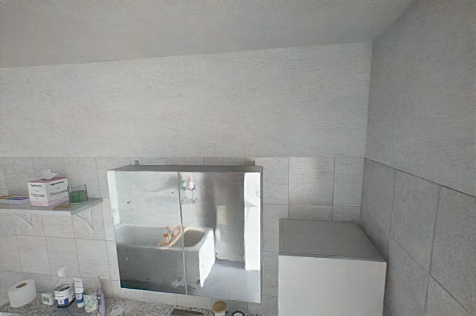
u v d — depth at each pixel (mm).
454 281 486
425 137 588
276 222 1112
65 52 988
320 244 853
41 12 657
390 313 758
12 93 1241
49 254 1378
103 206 1259
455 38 495
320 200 1059
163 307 1270
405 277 668
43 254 1385
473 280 441
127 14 670
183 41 887
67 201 1206
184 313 1222
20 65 1180
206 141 1108
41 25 737
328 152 1024
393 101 752
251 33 824
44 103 1219
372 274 750
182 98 1092
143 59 1092
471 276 445
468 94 459
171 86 1092
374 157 901
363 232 939
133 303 1304
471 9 457
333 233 937
